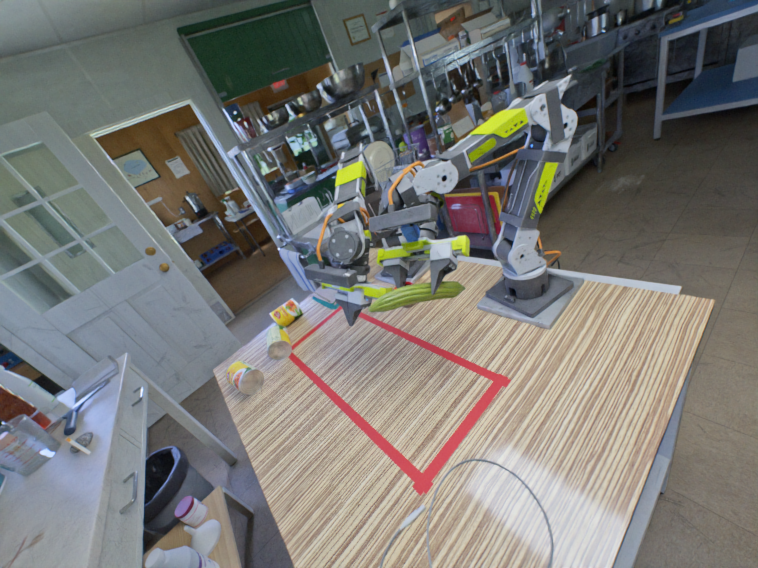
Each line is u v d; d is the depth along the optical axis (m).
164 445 2.014
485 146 0.536
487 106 2.471
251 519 1.362
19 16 1.797
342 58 3.463
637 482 0.400
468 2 4.448
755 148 2.120
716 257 1.523
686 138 2.611
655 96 3.758
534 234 0.643
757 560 0.758
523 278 0.679
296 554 0.490
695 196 1.958
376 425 0.626
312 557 0.477
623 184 2.409
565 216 2.362
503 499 0.442
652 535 0.859
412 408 0.626
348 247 0.559
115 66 2.394
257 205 3.218
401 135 3.405
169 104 2.636
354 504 0.517
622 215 2.094
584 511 0.398
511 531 0.410
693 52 3.231
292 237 1.688
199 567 0.927
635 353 0.538
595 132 2.453
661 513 0.887
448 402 0.604
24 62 2.124
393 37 3.795
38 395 1.098
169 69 2.590
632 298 0.633
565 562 0.368
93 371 1.210
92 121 2.367
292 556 0.490
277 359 0.945
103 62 2.351
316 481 0.578
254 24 2.847
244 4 2.813
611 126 3.519
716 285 1.400
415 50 1.572
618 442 0.443
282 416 0.752
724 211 1.753
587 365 0.555
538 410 0.524
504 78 4.755
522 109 0.520
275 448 0.680
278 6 2.930
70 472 0.770
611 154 2.927
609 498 0.398
